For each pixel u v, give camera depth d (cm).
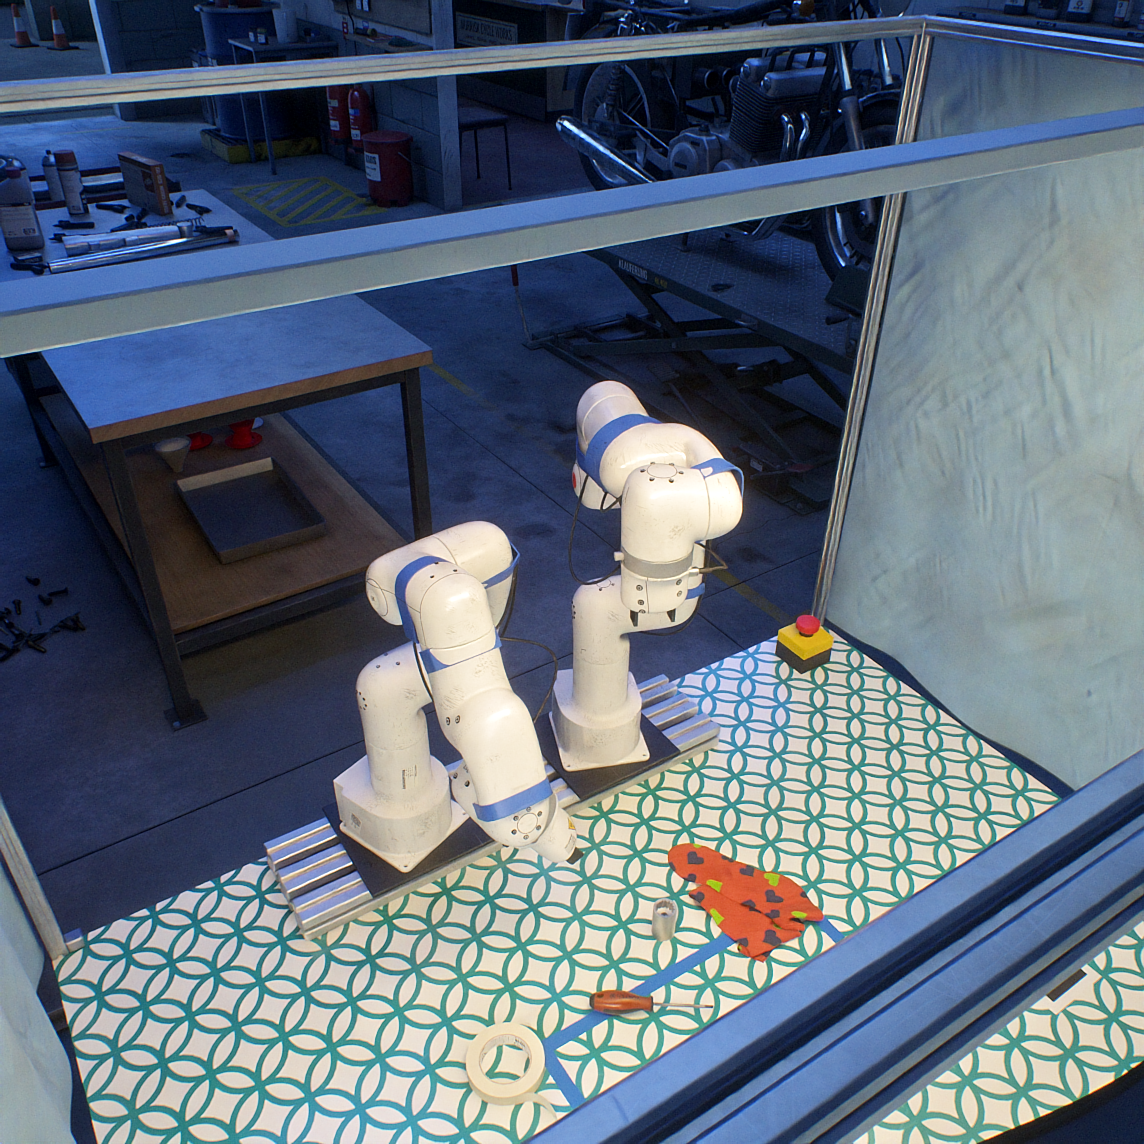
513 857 140.5
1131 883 17.7
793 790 151.4
